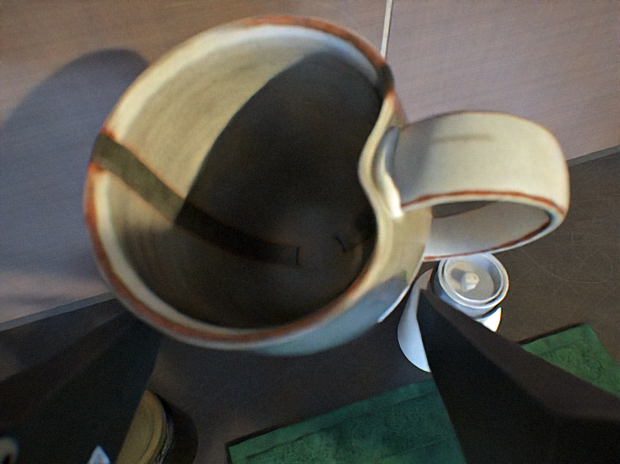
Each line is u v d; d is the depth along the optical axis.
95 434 0.089
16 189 0.257
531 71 0.312
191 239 0.154
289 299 0.184
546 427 0.073
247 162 0.169
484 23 0.263
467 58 0.282
